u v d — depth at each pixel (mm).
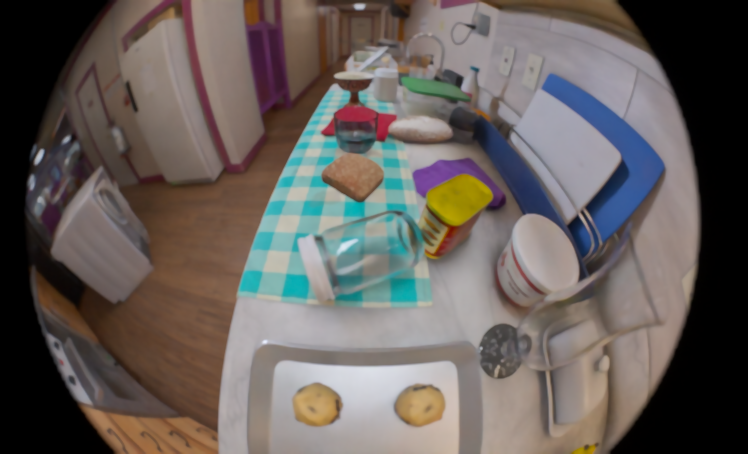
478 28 491
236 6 941
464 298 242
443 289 251
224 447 102
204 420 562
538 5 189
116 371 355
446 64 979
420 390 148
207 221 1477
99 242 622
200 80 1099
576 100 229
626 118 116
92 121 854
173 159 1481
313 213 327
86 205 470
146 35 475
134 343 713
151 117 1077
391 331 219
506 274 226
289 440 128
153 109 1025
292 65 2678
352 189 334
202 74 1073
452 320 224
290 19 2080
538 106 322
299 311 231
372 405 163
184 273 1161
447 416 148
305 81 3481
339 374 185
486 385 167
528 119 361
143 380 565
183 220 1477
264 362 176
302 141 473
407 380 181
